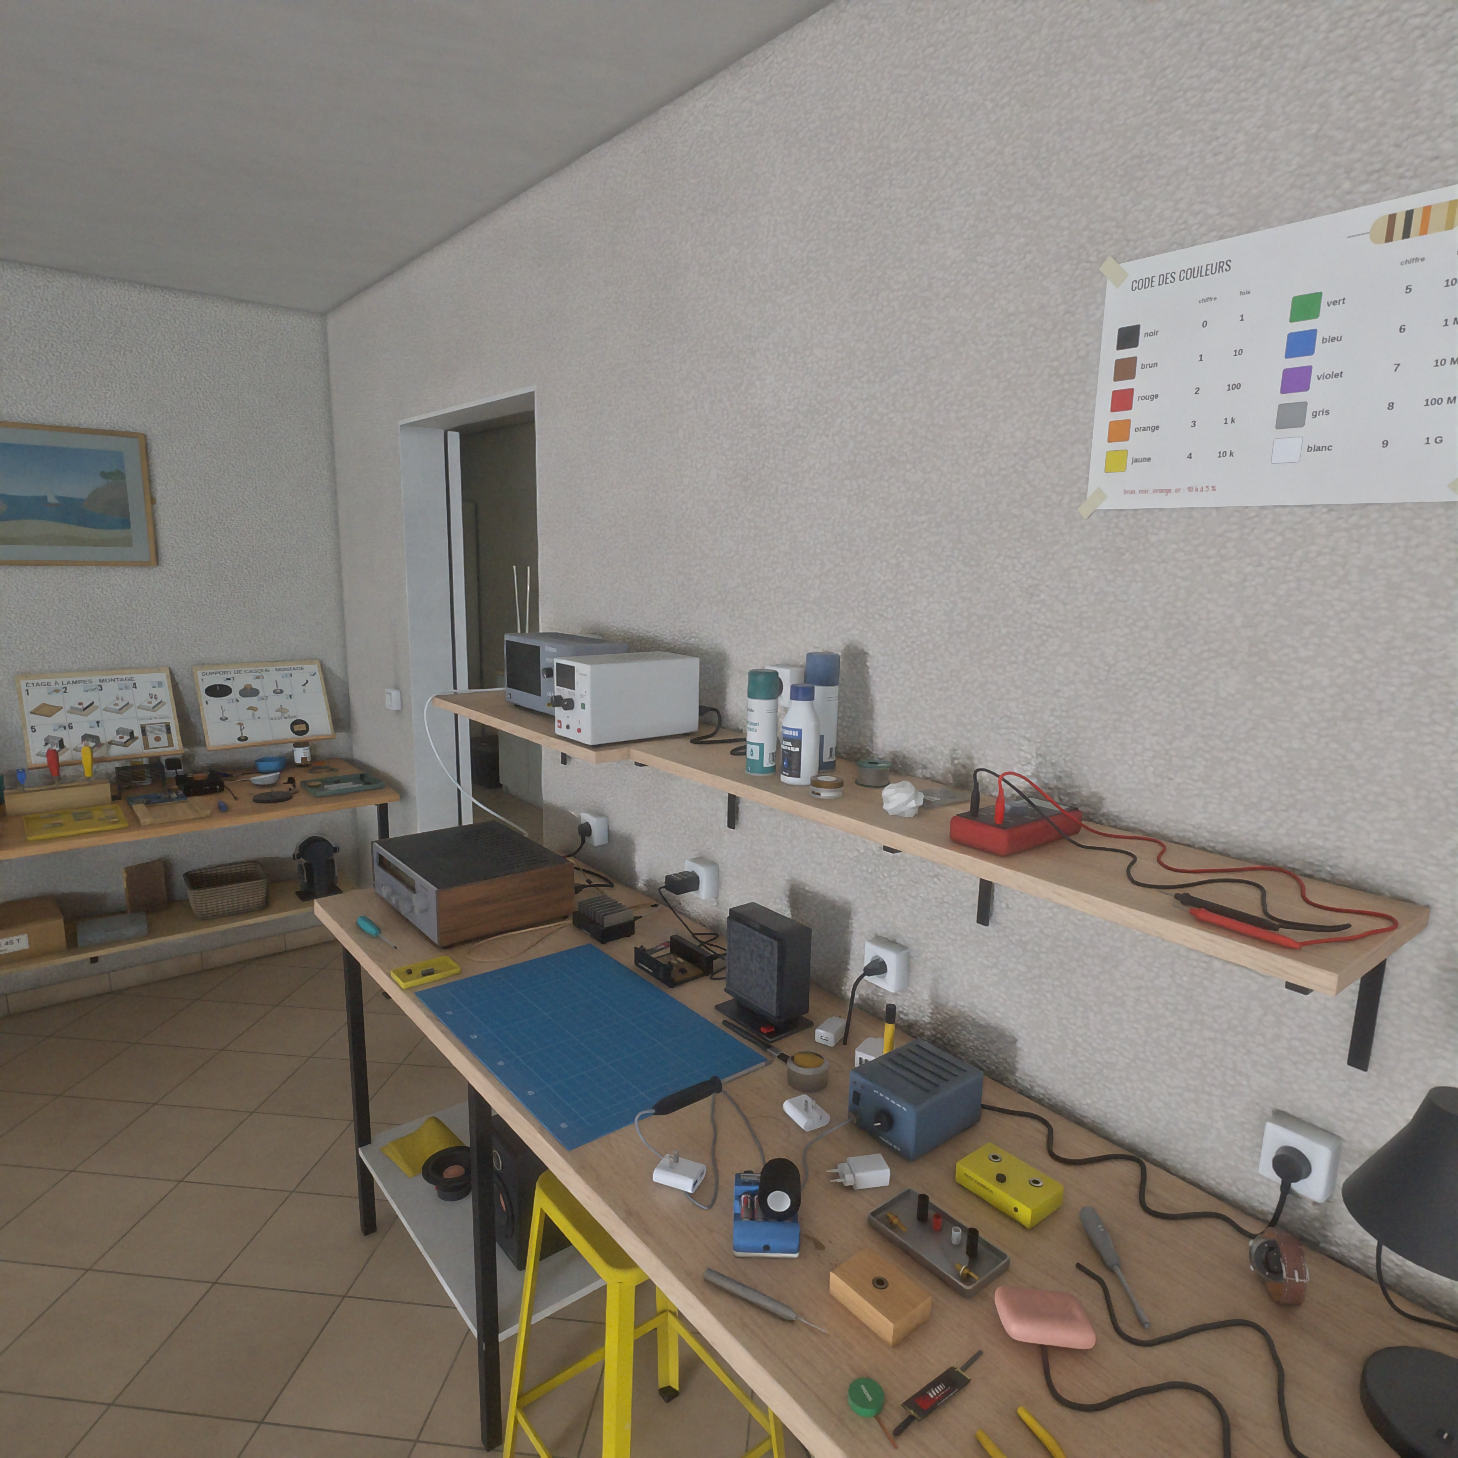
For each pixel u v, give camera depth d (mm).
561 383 2230
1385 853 999
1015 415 1290
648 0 1468
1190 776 1154
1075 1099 1332
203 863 3573
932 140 1347
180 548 3355
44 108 1885
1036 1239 1093
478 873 1915
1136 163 1125
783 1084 1401
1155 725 1181
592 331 2100
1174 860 1098
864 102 1435
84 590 3197
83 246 2771
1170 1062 1214
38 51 1664
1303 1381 911
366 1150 2194
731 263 1712
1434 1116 640
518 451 6570
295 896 3600
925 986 1531
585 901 1967
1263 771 1086
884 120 1409
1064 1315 947
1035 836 1123
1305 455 1017
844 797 1350
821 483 1593
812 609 1643
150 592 3319
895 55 1381
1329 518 1006
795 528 1655
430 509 3173
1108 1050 1282
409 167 2138
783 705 1672
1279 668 1061
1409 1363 905
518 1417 1569
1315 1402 888
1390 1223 641
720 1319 969
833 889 1678
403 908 1922
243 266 2936
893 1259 1057
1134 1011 1246
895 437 1458
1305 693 1043
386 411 3141
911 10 1351
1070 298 1209
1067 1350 941
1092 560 1224
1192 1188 1188
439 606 3249
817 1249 1070
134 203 2407
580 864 2358
